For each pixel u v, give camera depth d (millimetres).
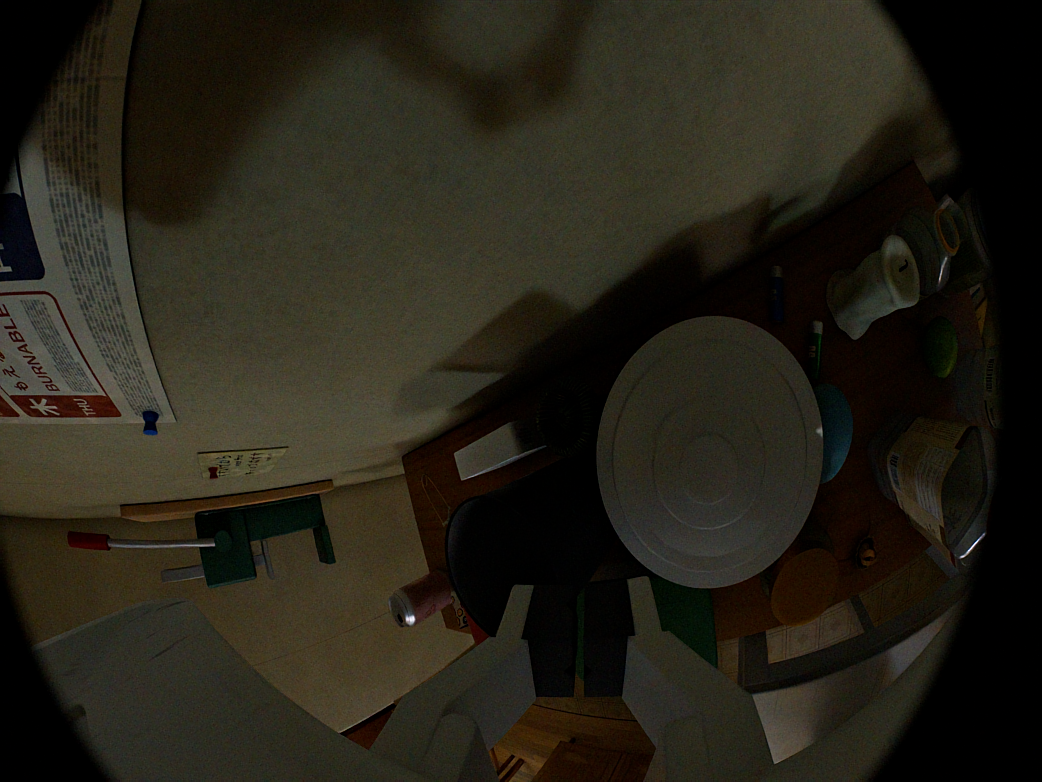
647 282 200
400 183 78
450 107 61
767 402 122
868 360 127
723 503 135
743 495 127
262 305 97
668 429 160
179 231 51
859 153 64
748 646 224
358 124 56
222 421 167
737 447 131
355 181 71
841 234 136
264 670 479
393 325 151
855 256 128
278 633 560
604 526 213
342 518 848
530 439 316
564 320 222
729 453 126
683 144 84
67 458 74
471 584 217
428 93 56
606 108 69
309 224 77
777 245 192
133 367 74
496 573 238
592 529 196
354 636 716
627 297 216
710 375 146
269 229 71
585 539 185
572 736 1113
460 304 155
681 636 181
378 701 660
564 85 61
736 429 132
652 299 236
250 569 439
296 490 553
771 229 160
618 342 317
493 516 255
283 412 198
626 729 921
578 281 171
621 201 112
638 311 255
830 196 117
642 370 182
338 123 54
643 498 173
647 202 116
